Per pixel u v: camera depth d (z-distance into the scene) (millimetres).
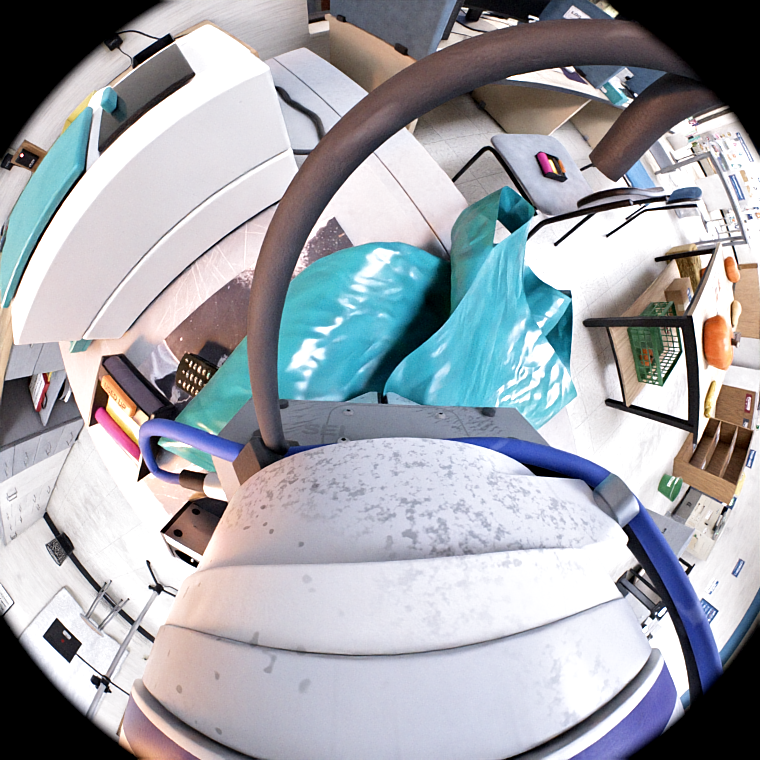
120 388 188
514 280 213
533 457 52
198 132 80
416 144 226
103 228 84
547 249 1168
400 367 160
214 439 56
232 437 81
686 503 1801
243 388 139
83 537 1072
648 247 1255
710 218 1407
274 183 183
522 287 225
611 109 599
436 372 162
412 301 186
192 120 68
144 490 249
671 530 1163
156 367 230
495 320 205
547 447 52
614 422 1401
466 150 1035
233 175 141
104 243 95
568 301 232
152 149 66
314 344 149
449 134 1008
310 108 200
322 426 93
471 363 184
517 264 212
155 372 231
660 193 339
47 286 66
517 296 219
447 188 239
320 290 155
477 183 1075
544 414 242
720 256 530
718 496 947
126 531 1128
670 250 1230
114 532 1115
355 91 200
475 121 999
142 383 217
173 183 105
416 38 226
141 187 85
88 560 1105
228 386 141
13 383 344
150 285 187
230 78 56
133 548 1152
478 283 166
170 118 56
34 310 63
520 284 222
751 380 1052
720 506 1181
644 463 1553
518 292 220
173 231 151
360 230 238
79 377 211
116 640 797
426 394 166
